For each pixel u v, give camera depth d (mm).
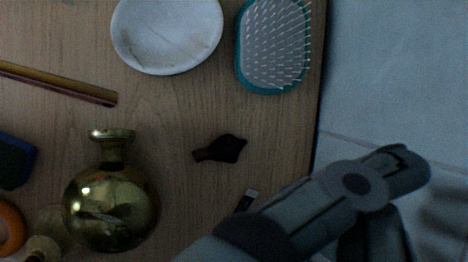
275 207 73
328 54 238
